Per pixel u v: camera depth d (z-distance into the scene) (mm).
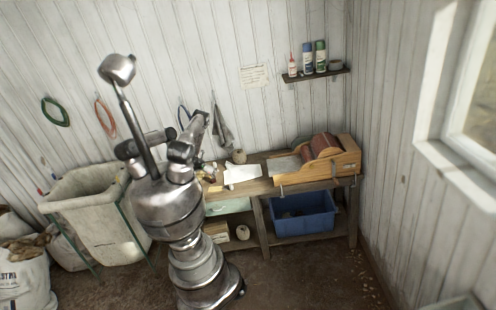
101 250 2315
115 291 2487
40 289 2289
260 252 2544
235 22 1890
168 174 1492
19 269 2176
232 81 2113
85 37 1930
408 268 1584
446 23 1030
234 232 2560
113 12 1850
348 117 2196
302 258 2413
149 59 2016
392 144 1523
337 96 2188
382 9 1391
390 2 1301
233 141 2393
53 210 2028
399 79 1338
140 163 1559
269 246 2581
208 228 2492
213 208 2103
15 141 2360
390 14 1324
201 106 2213
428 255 1347
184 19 1878
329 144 1889
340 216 2484
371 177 1917
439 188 1168
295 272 2317
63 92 2138
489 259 969
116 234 2232
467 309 1096
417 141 1298
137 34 1924
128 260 2417
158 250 2639
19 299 2202
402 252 1626
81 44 1954
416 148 1271
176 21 1884
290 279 2274
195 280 1848
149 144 1670
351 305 2023
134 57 1269
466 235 1057
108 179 2411
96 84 2104
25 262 2200
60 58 2003
